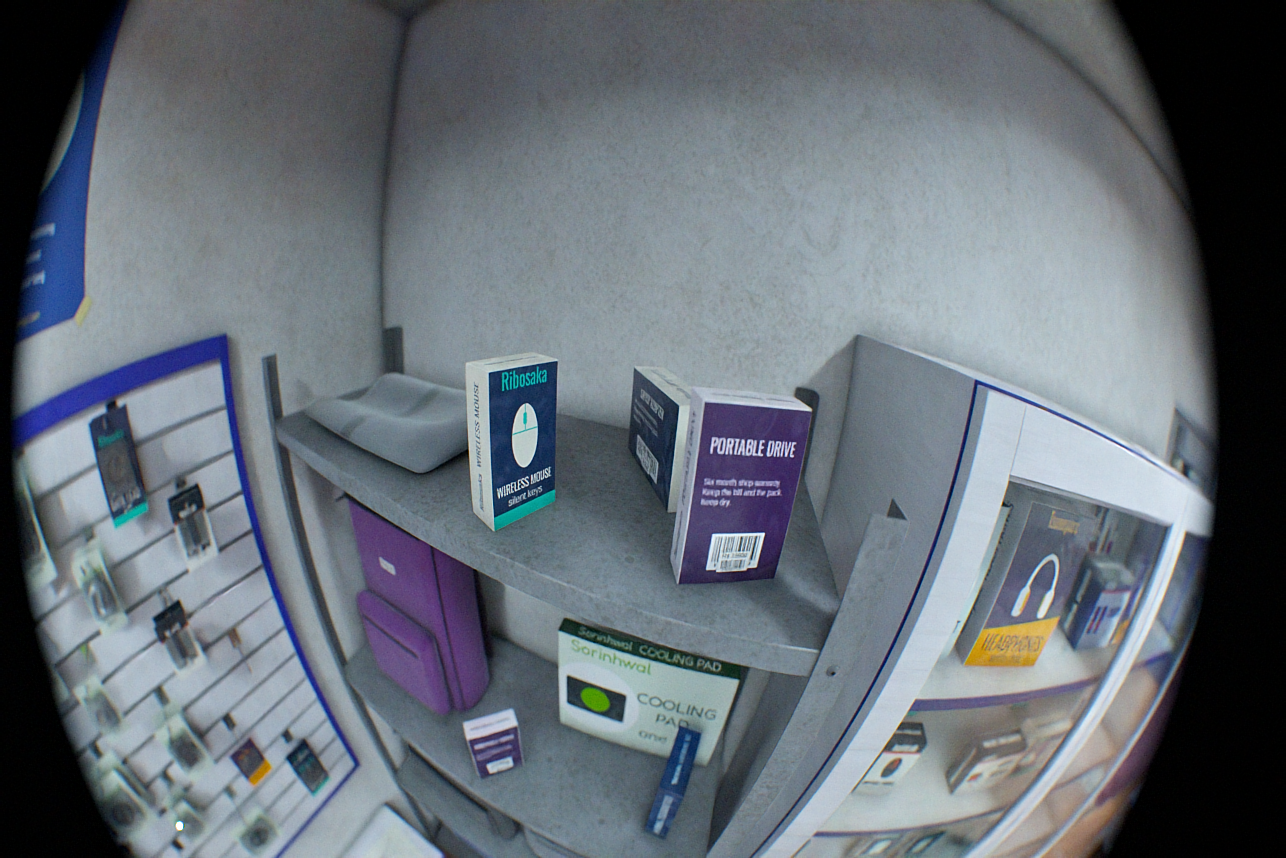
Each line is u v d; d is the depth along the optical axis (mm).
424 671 612
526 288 677
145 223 194
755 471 293
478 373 330
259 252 463
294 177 496
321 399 555
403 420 512
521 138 610
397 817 813
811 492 581
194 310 341
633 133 546
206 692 323
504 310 704
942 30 289
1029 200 300
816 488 576
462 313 741
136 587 205
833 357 523
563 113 574
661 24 477
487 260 693
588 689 672
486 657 864
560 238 633
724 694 582
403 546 591
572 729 720
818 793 299
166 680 230
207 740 288
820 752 329
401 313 808
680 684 603
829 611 283
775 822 369
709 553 311
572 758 655
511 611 899
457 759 599
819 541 383
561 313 665
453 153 665
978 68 278
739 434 284
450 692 682
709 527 304
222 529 424
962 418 206
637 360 637
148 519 251
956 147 351
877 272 466
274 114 397
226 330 421
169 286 277
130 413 215
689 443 307
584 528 387
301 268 574
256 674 466
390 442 453
